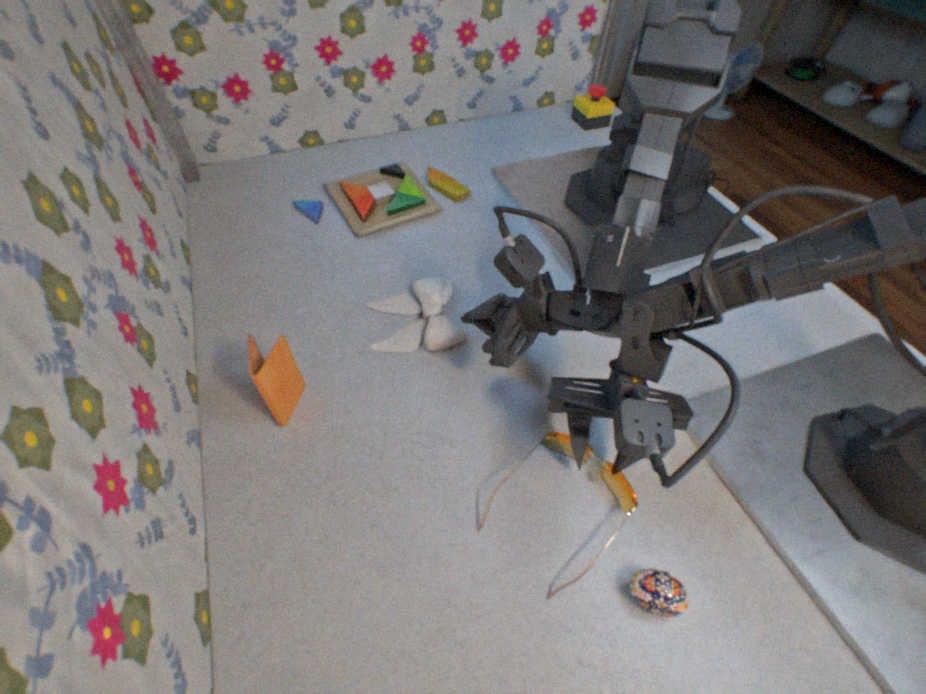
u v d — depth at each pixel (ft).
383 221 2.850
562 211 2.930
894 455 1.689
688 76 1.711
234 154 3.264
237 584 1.649
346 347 2.299
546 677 1.503
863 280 6.805
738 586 1.678
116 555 1.179
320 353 2.274
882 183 8.330
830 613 1.605
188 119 3.005
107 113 2.057
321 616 1.594
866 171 8.561
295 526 1.774
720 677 1.515
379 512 1.813
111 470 1.264
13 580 0.864
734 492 1.869
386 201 2.954
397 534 1.764
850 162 8.742
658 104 1.686
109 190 1.816
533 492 1.874
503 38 3.342
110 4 2.442
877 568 1.687
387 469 1.921
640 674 1.513
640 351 1.504
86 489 1.137
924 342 6.113
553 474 1.921
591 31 3.540
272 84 3.029
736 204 7.888
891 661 1.520
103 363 1.385
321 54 3.003
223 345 2.292
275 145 3.319
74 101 1.756
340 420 2.054
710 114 9.700
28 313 1.120
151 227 2.169
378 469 1.920
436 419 2.067
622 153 2.732
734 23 1.630
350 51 3.050
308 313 2.430
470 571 1.690
